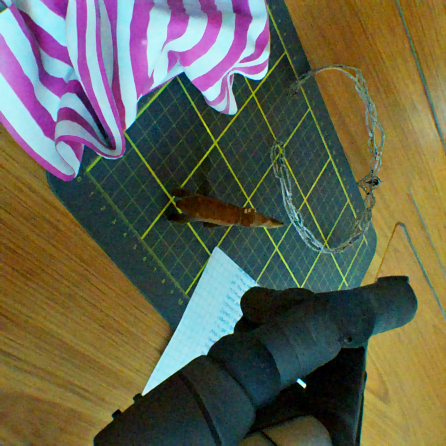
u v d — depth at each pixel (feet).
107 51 0.748
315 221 1.349
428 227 2.135
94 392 0.872
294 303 0.620
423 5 1.329
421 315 2.205
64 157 0.691
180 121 0.960
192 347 1.029
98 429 0.884
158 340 0.974
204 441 0.385
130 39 0.707
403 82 1.567
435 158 1.777
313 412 0.457
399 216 1.947
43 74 0.712
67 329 0.823
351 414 0.454
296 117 1.246
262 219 1.001
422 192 1.963
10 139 0.729
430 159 1.792
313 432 0.418
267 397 0.435
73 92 0.710
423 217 2.093
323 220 1.379
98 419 0.883
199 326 1.039
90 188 0.824
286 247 1.257
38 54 0.688
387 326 0.508
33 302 0.775
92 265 0.849
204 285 1.042
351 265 1.521
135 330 0.929
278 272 1.239
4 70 0.646
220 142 1.047
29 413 0.784
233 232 1.100
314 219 1.345
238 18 0.782
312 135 1.306
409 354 2.135
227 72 0.867
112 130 0.697
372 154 1.494
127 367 0.922
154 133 0.915
